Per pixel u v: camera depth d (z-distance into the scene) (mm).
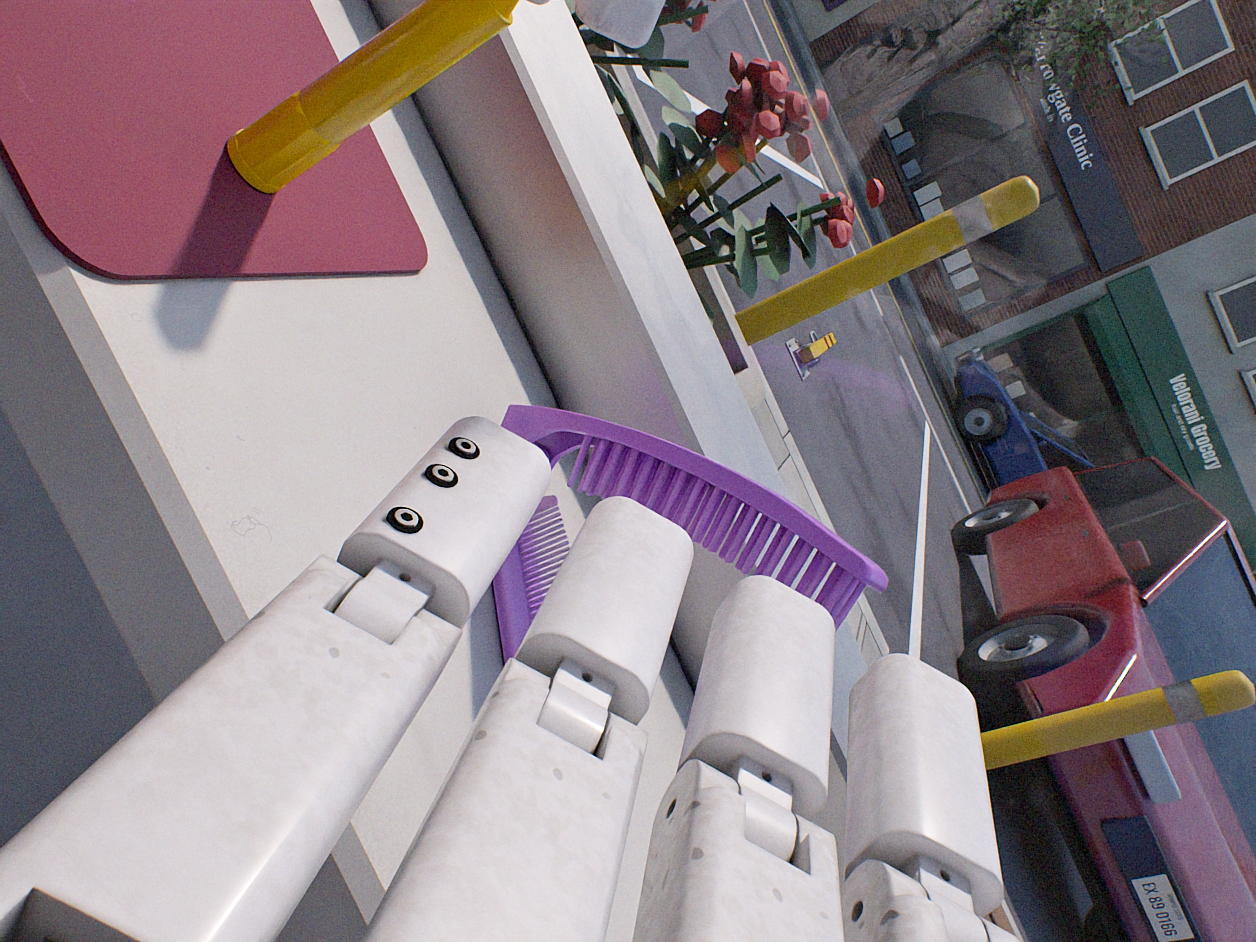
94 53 202
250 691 64
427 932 56
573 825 68
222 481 190
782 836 82
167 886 50
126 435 178
